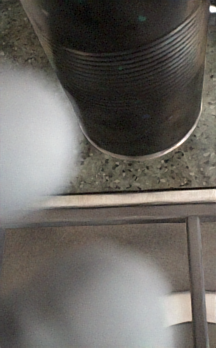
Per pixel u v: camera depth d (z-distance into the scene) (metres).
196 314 0.219
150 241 0.284
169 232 0.284
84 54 0.191
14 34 0.369
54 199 0.292
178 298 0.264
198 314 0.219
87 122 0.270
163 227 0.286
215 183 0.283
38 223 0.258
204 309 0.220
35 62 0.353
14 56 0.359
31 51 0.358
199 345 0.213
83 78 0.212
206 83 0.315
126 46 0.183
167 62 0.203
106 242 0.289
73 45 0.187
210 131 0.299
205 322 0.217
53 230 0.300
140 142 0.274
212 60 0.321
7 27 0.374
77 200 0.288
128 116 0.241
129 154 0.293
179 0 0.171
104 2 0.158
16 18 0.376
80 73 0.209
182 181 0.288
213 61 0.321
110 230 0.292
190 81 0.236
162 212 0.244
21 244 0.300
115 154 0.300
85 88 0.222
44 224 0.259
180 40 0.195
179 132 0.281
